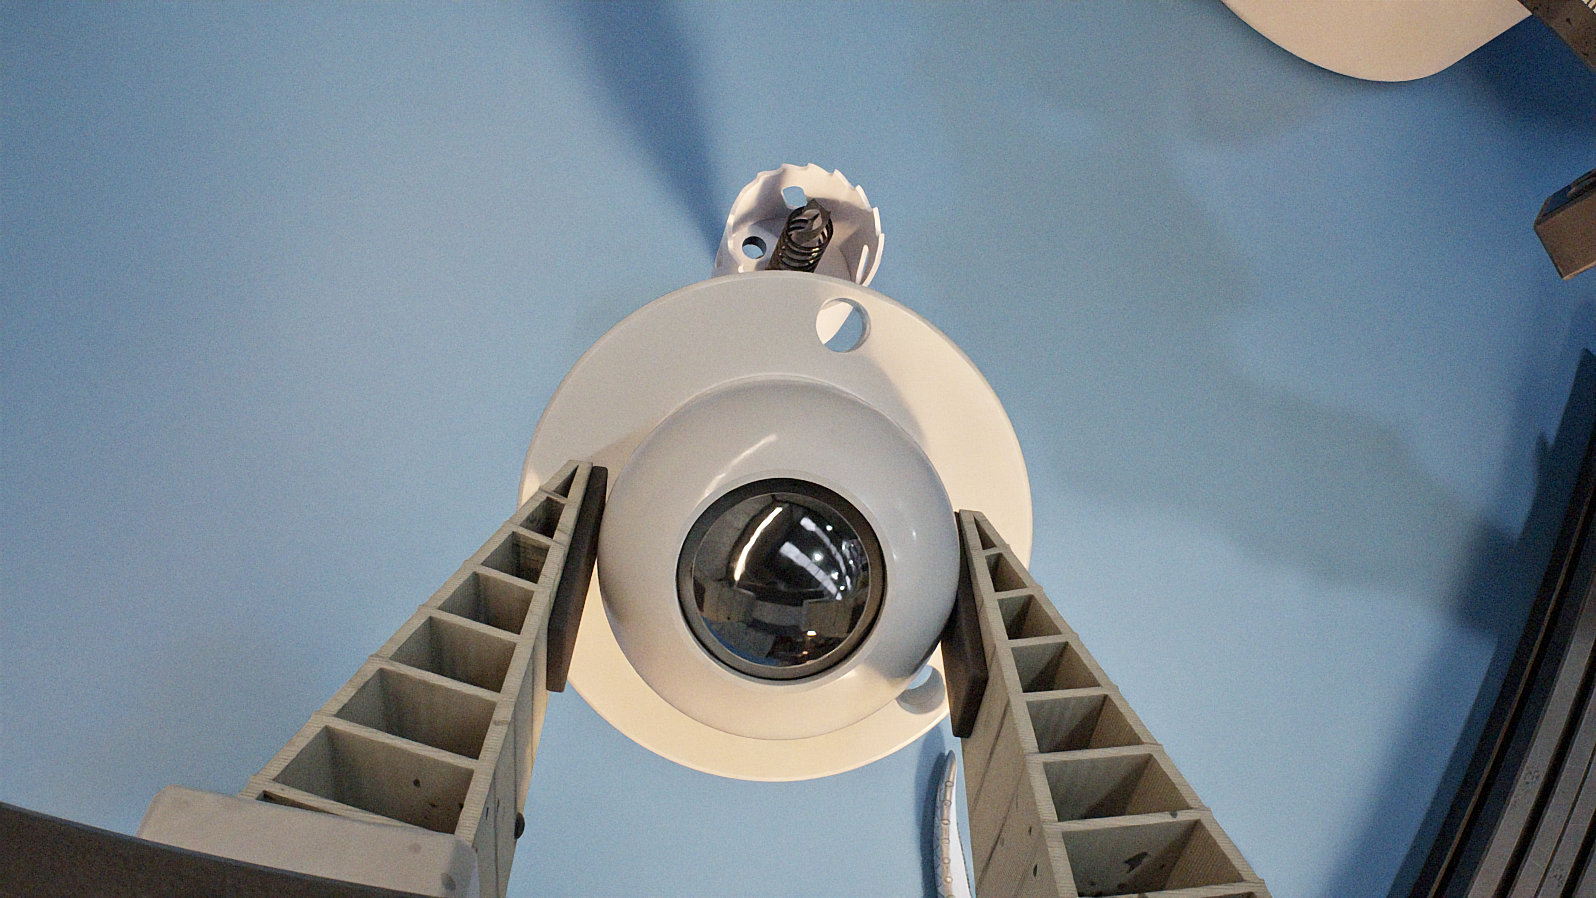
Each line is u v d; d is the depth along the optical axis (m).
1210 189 0.548
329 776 0.100
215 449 0.433
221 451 0.433
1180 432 0.513
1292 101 0.572
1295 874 0.475
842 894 0.439
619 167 0.492
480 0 0.499
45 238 0.437
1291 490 0.518
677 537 0.127
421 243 0.468
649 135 0.498
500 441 0.456
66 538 0.412
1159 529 0.500
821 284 0.158
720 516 0.127
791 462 0.127
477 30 0.495
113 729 0.400
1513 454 0.550
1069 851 0.102
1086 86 0.548
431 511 0.444
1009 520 0.162
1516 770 0.467
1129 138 0.545
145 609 0.413
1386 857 0.485
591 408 0.158
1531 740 0.470
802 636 0.125
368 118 0.476
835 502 0.128
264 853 0.079
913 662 0.134
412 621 0.114
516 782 0.111
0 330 0.424
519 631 0.126
